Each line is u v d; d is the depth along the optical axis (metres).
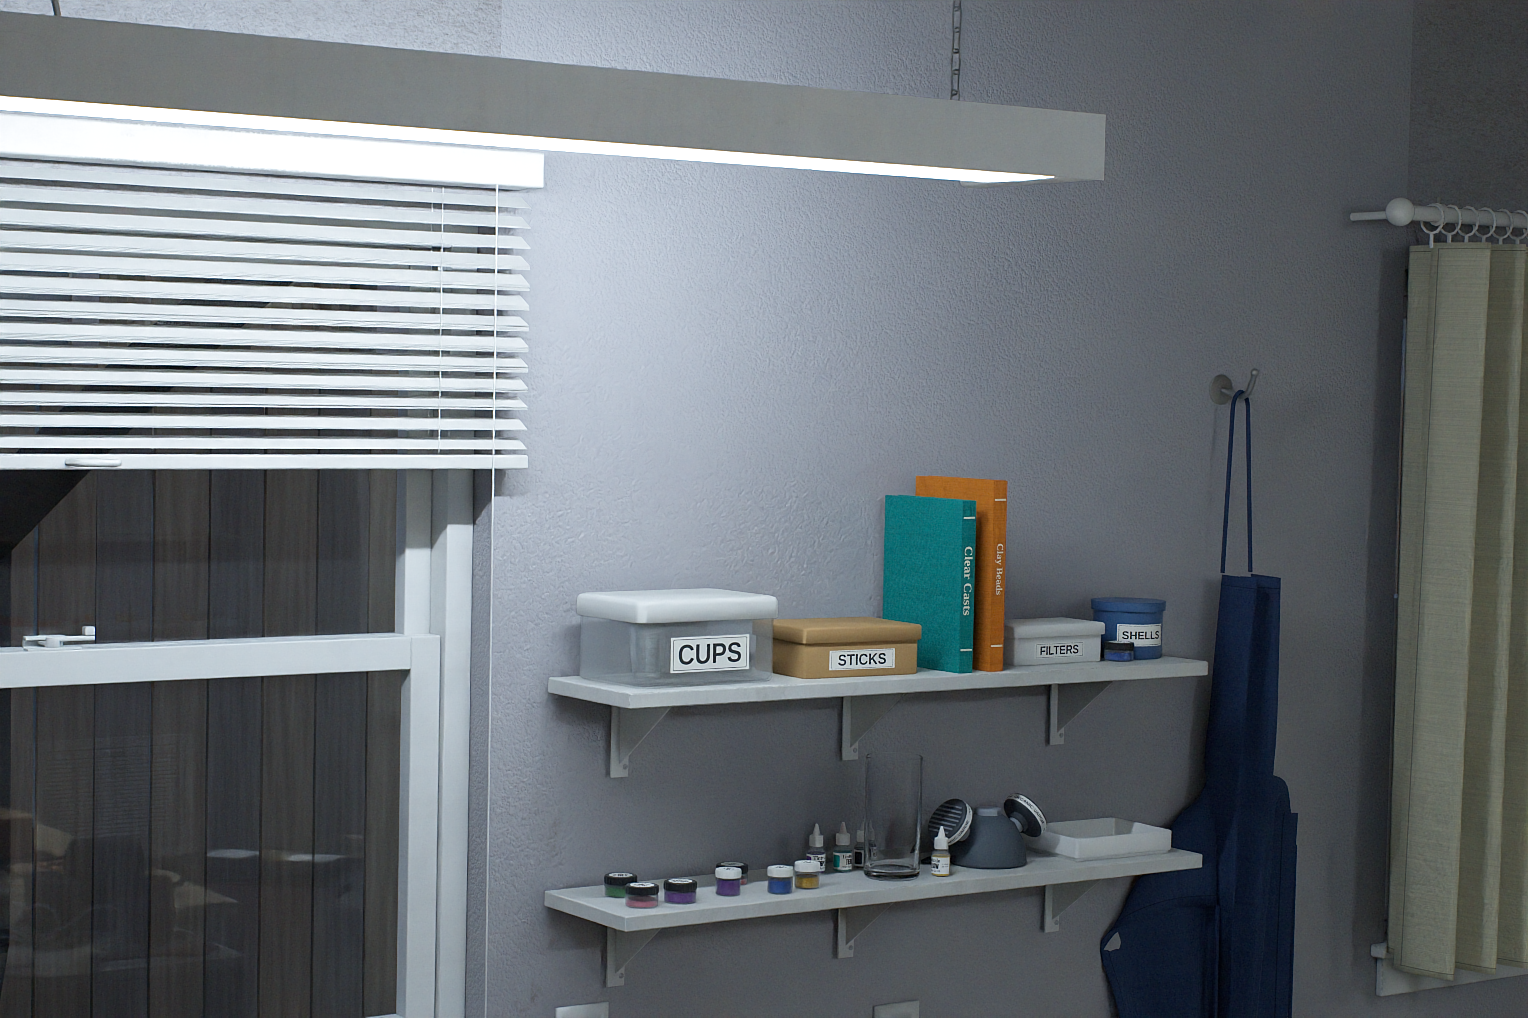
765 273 3.436
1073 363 3.726
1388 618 4.095
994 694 3.677
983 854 3.492
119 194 2.938
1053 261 3.697
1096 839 3.573
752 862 3.469
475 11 3.190
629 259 3.324
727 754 3.440
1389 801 4.191
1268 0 3.895
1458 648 3.890
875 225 3.528
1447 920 3.907
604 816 3.343
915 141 2.696
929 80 3.565
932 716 3.620
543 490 3.273
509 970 3.279
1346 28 3.985
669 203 3.352
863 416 3.532
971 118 2.733
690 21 3.356
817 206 3.476
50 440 2.900
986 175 2.849
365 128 2.448
